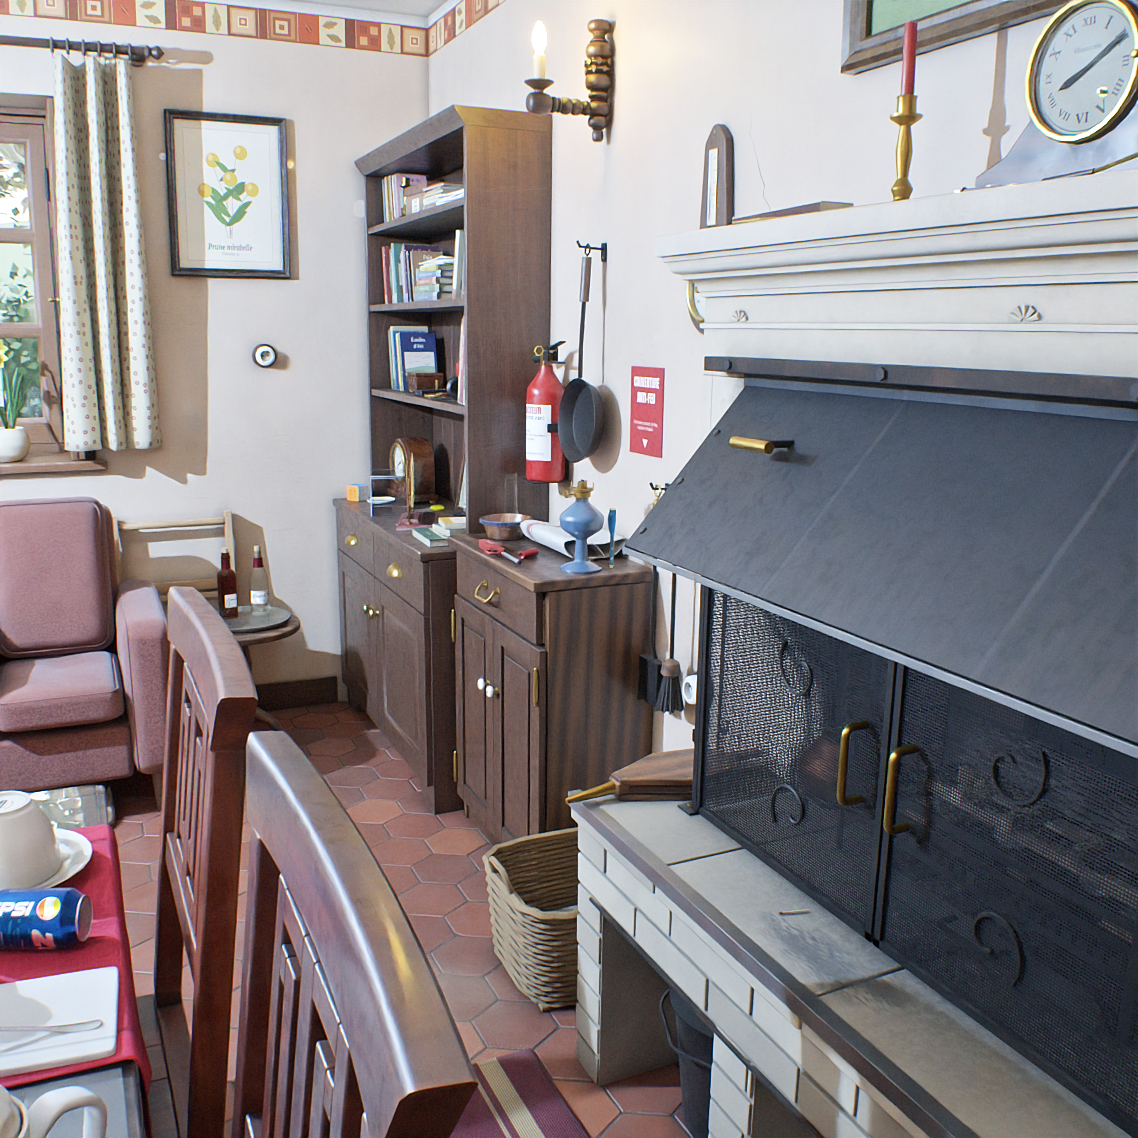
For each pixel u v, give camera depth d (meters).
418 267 3.643
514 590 2.611
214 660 1.143
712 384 1.919
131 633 2.997
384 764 3.560
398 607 3.291
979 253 1.293
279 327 3.786
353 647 3.897
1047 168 1.309
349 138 3.758
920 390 1.437
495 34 3.239
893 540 1.307
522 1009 2.267
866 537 1.347
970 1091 1.197
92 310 3.493
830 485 1.469
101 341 3.450
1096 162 1.244
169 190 3.524
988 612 1.129
